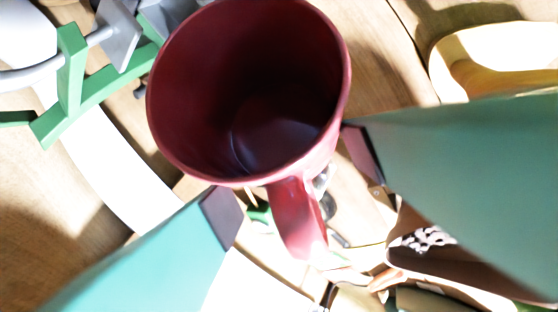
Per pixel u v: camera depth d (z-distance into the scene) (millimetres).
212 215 75
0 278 215
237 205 100
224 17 106
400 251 234
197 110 133
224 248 72
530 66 134
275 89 178
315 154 72
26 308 217
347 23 207
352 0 190
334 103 125
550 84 90
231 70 146
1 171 239
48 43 304
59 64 129
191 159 95
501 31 129
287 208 76
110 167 338
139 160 378
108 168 335
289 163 68
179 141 101
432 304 359
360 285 495
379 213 324
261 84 178
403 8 164
